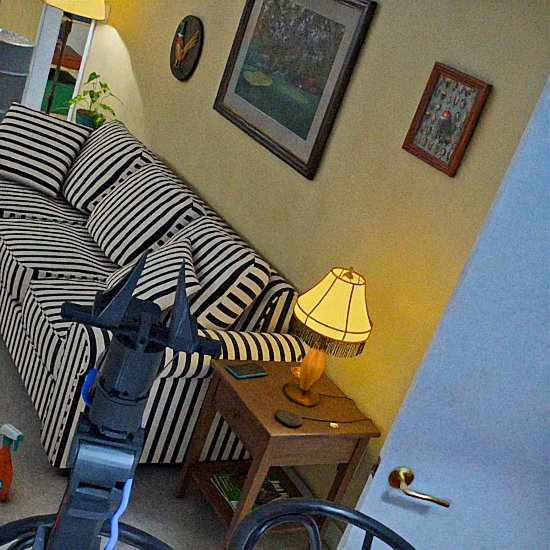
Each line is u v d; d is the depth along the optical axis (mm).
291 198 3689
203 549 3022
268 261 3795
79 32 7995
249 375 3017
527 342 1943
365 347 3214
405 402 2012
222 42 4292
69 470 3119
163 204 3837
